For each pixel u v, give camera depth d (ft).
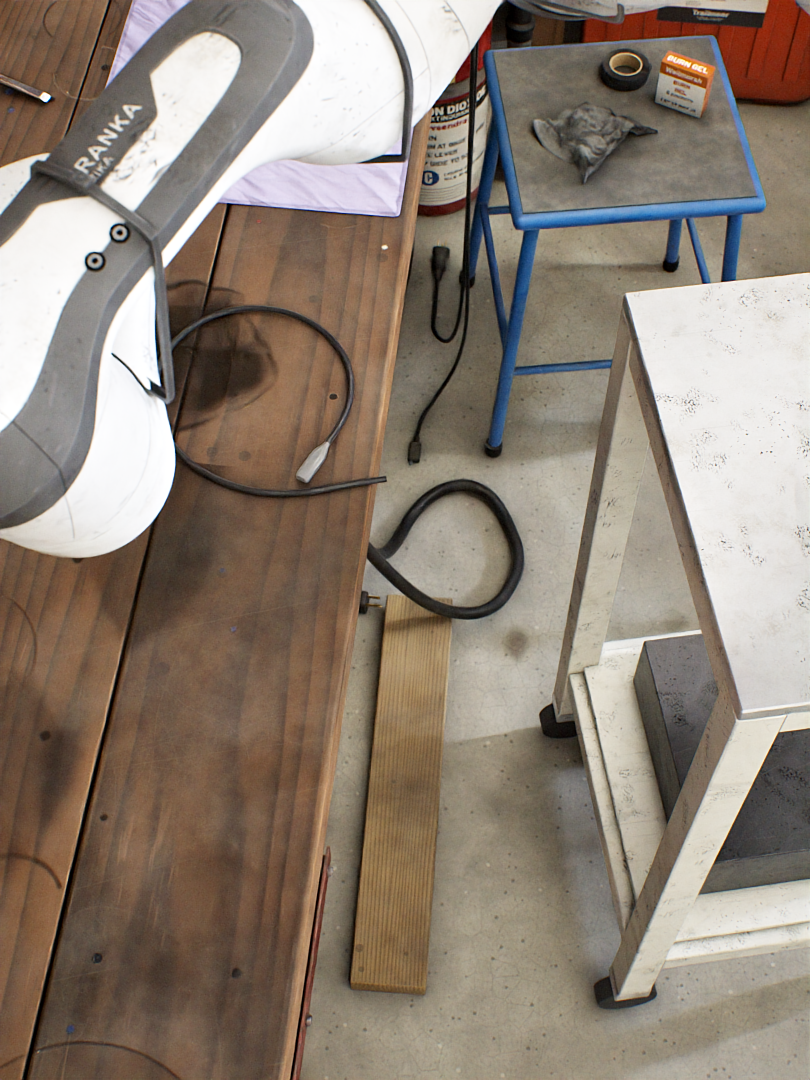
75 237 1.940
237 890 2.923
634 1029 5.823
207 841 2.975
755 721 3.543
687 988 5.904
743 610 3.626
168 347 2.144
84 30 4.208
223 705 3.128
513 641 6.705
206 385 3.554
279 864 2.950
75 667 3.175
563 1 2.550
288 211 3.846
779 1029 5.820
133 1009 2.805
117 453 2.089
